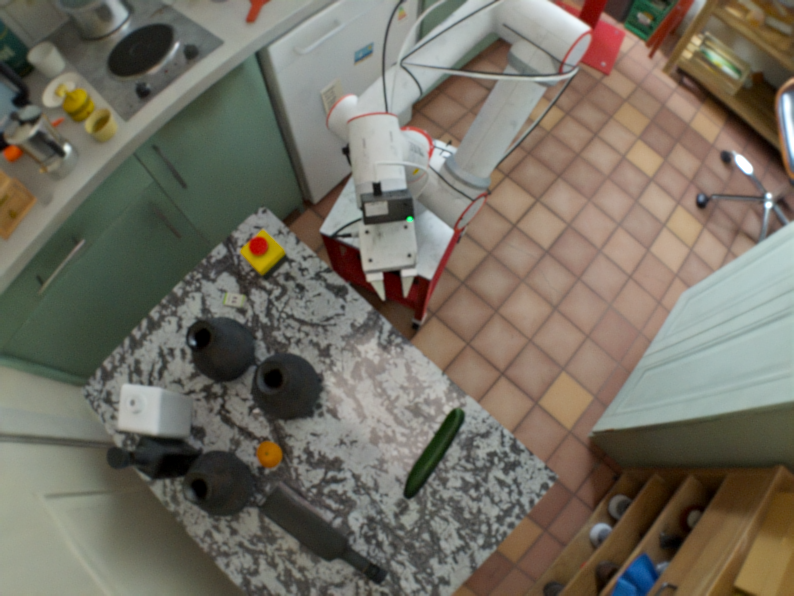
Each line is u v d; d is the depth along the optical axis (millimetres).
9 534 568
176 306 953
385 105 777
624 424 1279
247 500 780
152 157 971
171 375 909
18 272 800
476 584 1413
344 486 855
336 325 948
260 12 967
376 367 924
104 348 1272
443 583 801
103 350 1274
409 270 715
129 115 871
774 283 948
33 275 865
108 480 974
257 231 1006
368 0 1129
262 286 969
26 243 785
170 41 923
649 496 1196
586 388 1619
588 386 1622
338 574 803
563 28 751
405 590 796
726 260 1785
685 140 1968
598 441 1517
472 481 862
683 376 1138
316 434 883
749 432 773
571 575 1305
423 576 805
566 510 1490
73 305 1044
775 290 921
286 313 953
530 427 1578
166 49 915
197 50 912
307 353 930
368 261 702
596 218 1822
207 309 952
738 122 2031
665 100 2040
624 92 2039
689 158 1937
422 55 794
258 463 863
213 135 1092
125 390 744
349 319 952
